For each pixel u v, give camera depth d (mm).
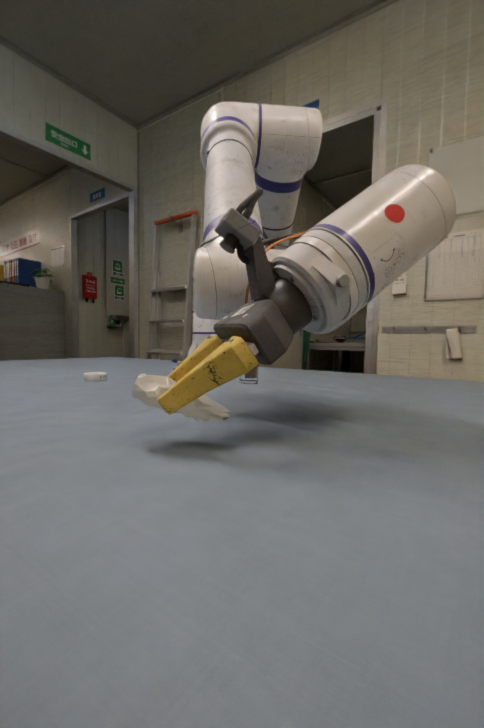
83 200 3376
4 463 264
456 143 1551
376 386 773
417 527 182
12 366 1156
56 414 438
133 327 2925
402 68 1667
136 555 155
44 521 182
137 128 2830
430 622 119
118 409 476
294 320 322
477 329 1545
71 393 608
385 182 345
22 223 4198
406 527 182
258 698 93
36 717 87
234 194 538
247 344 286
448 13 1543
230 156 628
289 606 126
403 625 118
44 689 94
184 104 2518
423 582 140
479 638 113
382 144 1736
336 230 318
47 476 241
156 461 275
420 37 1614
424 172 338
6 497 208
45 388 663
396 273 343
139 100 2514
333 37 1855
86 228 3832
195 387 291
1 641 109
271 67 2087
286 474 252
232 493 219
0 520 182
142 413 453
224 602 127
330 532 176
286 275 325
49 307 3530
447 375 1623
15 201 4286
